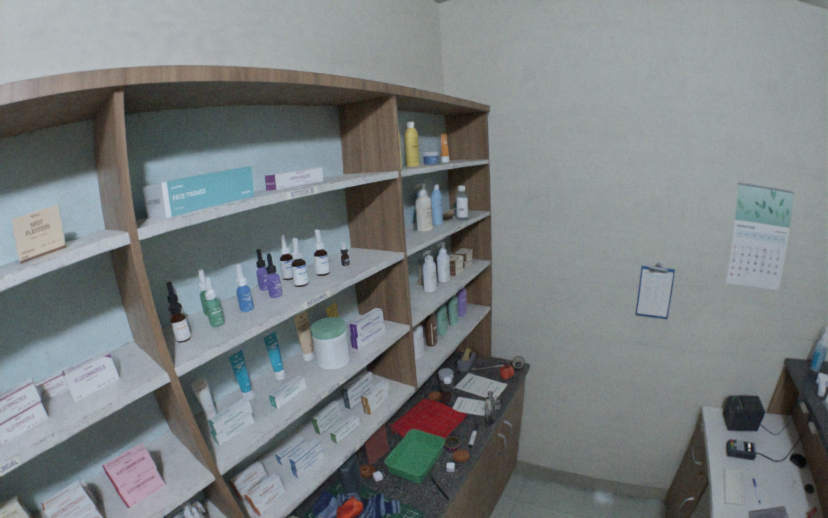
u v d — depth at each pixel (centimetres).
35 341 41.1
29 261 33.0
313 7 95.2
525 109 156.5
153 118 60.5
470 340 201.7
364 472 124.6
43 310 43.0
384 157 107.3
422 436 138.2
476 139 167.9
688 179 128.2
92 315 53.0
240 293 74.0
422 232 138.6
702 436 133.2
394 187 108.6
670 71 118.3
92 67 45.9
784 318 115.0
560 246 167.1
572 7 129.9
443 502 110.2
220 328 67.9
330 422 108.3
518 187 169.4
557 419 192.8
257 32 80.7
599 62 133.0
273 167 92.4
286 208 98.3
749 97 102.3
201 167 73.6
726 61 103.0
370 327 110.8
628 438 172.7
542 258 173.3
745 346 128.9
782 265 111.6
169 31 59.3
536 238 172.1
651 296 149.1
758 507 80.2
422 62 153.2
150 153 61.6
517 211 173.1
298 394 86.2
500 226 179.7
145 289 47.6
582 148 149.0
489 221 176.8
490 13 148.8
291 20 89.4
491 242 181.0
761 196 111.2
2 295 34.6
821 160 89.2
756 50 93.2
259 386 89.1
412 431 139.4
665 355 152.5
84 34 41.7
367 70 122.5
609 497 182.0
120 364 52.4
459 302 178.3
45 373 42.6
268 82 62.3
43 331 42.8
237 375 80.5
